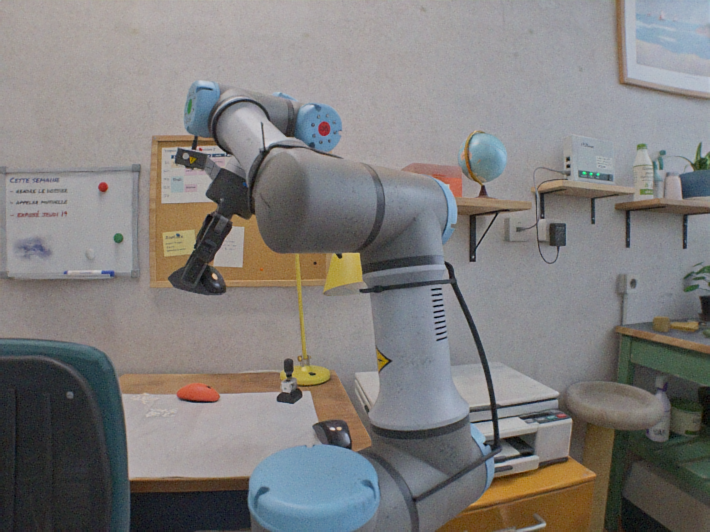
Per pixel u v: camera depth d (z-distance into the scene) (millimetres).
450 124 1089
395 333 308
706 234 1334
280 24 981
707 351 906
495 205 896
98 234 904
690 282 1324
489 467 314
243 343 999
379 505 239
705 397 1204
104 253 910
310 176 245
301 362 939
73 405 384
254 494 220
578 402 1018
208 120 376
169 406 730
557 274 1182
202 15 938
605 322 1235
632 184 1241
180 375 935
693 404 1165
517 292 1153
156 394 794
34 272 870
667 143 1274
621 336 1211
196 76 945
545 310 1178
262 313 1006
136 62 911
